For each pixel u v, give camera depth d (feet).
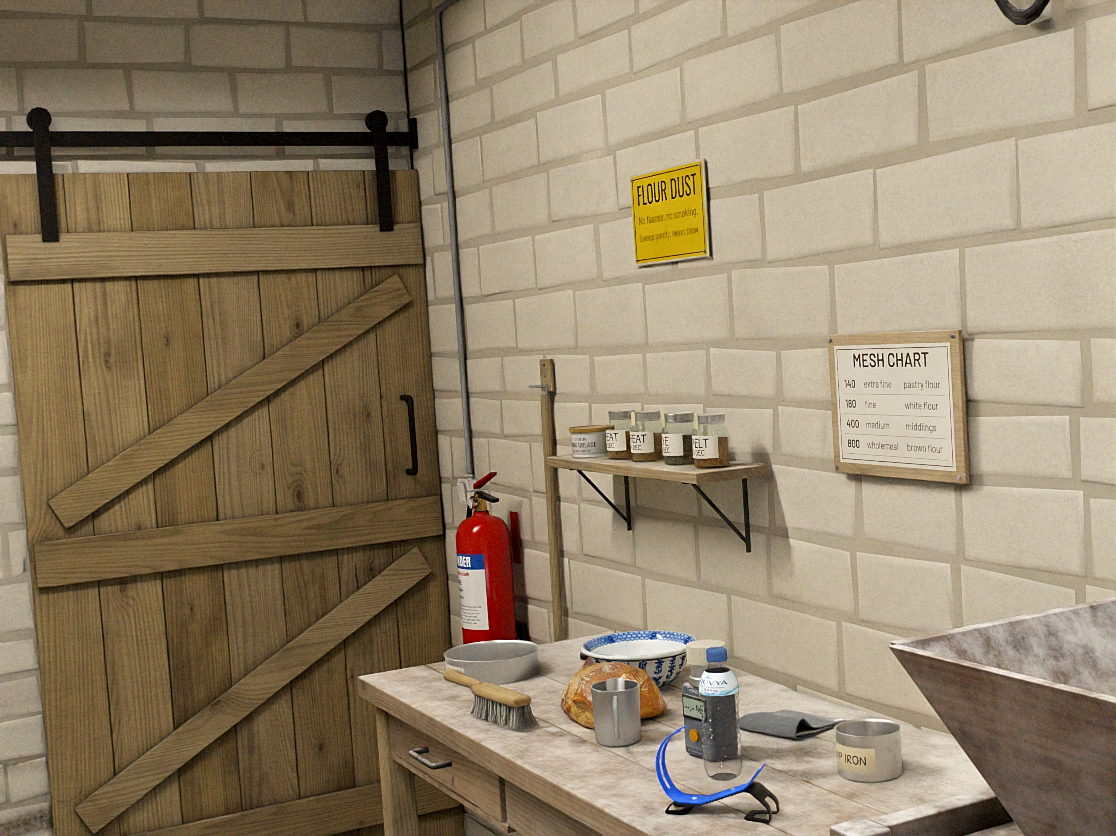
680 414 9.717
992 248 7.566
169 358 13.242
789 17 8.913
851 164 8.519
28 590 12.913
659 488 10.760
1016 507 7.576
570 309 11.742
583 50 11.193
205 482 13.422
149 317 13.152
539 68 11.861
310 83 13.943
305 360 13.763
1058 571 7.356
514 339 12.726
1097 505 7.101
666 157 10.265
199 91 13.460
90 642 12.995
